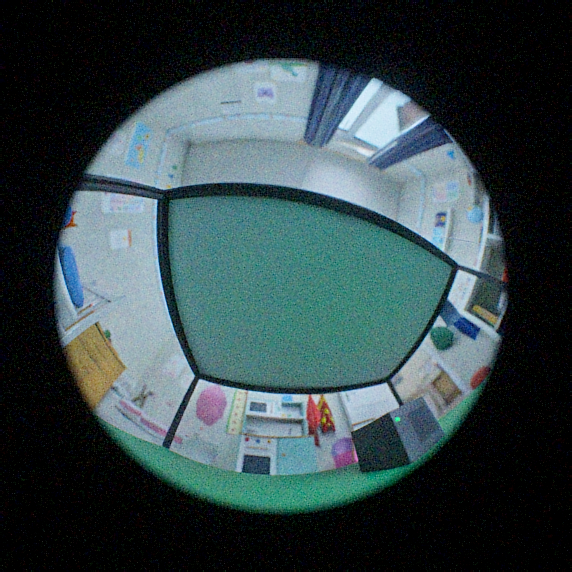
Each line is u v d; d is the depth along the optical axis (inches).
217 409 41.95
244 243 18.66
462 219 21.53
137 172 26.77
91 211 13.88
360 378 33.79
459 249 25.89
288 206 16.66
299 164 57.69
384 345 27.72
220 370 31.01
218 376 32.49
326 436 36.51
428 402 53.28
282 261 19.71
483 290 14.89
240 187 14.49
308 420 43.03
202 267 19.98
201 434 30.15
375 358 29.74
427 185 35.85
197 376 30.97
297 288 21.37
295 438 28.86
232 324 24.31
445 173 21.85
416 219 49.76
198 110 21.52
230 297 22.06
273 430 38.81
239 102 21.85
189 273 20.35
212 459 20.55
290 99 21.22
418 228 49.32
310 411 46.75
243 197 16.07
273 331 24.81
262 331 24.84
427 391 61.65
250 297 22.02
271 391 32.40
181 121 24.63
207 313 23.46
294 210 16.87
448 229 28.98
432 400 50.29
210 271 20.26
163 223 15.69
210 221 17.22
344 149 47.23
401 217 61.70
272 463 19.88
